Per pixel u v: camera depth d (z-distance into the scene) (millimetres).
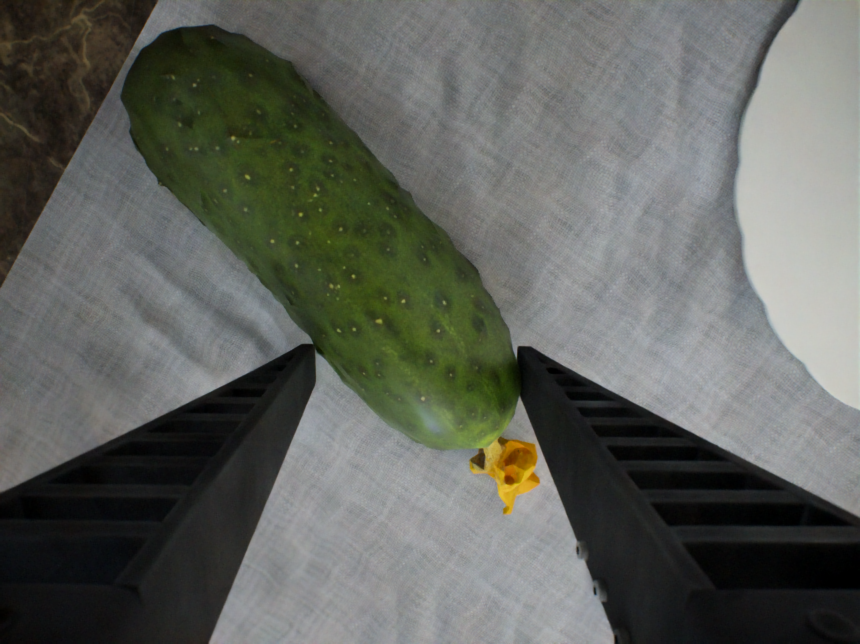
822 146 168
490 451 178
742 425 190
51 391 211
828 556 77
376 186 156
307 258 148
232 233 158
